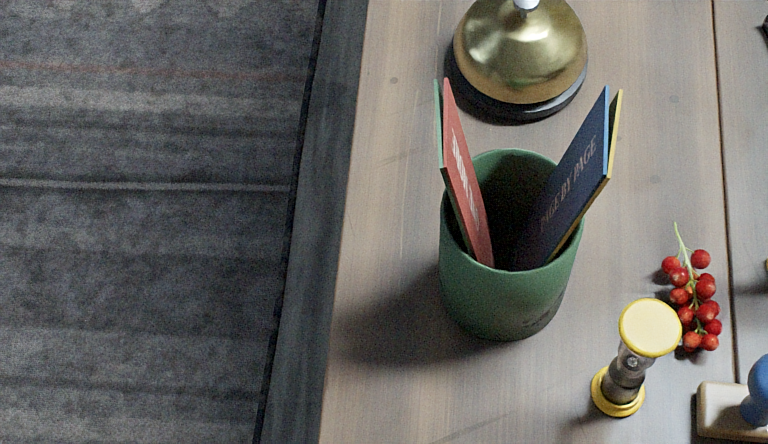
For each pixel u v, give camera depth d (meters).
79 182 1.709
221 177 1.708
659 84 0.681
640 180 0.650
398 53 0.695
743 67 0.685
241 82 1.788
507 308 0.562
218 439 1.519
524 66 0.640
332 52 1.816
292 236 1.663
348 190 0.651
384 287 0.622
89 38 1.834
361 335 0.609
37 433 1.528
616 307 0.614
